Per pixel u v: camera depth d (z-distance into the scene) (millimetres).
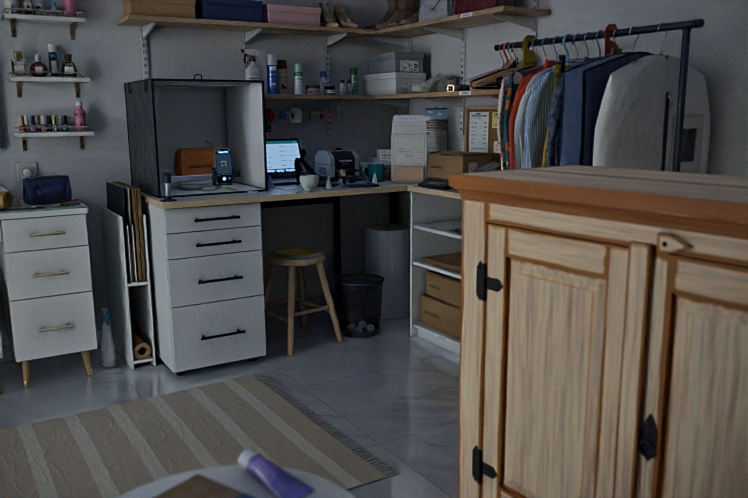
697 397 1281
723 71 2449
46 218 2894
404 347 3476
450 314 3410
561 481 1576
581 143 2276
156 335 3278
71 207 2929
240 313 3179
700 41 2510
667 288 1301
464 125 3686
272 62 3591
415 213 3519
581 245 1450
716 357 1242
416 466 2309
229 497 1058
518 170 1812
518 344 1636
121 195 3110
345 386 2987
